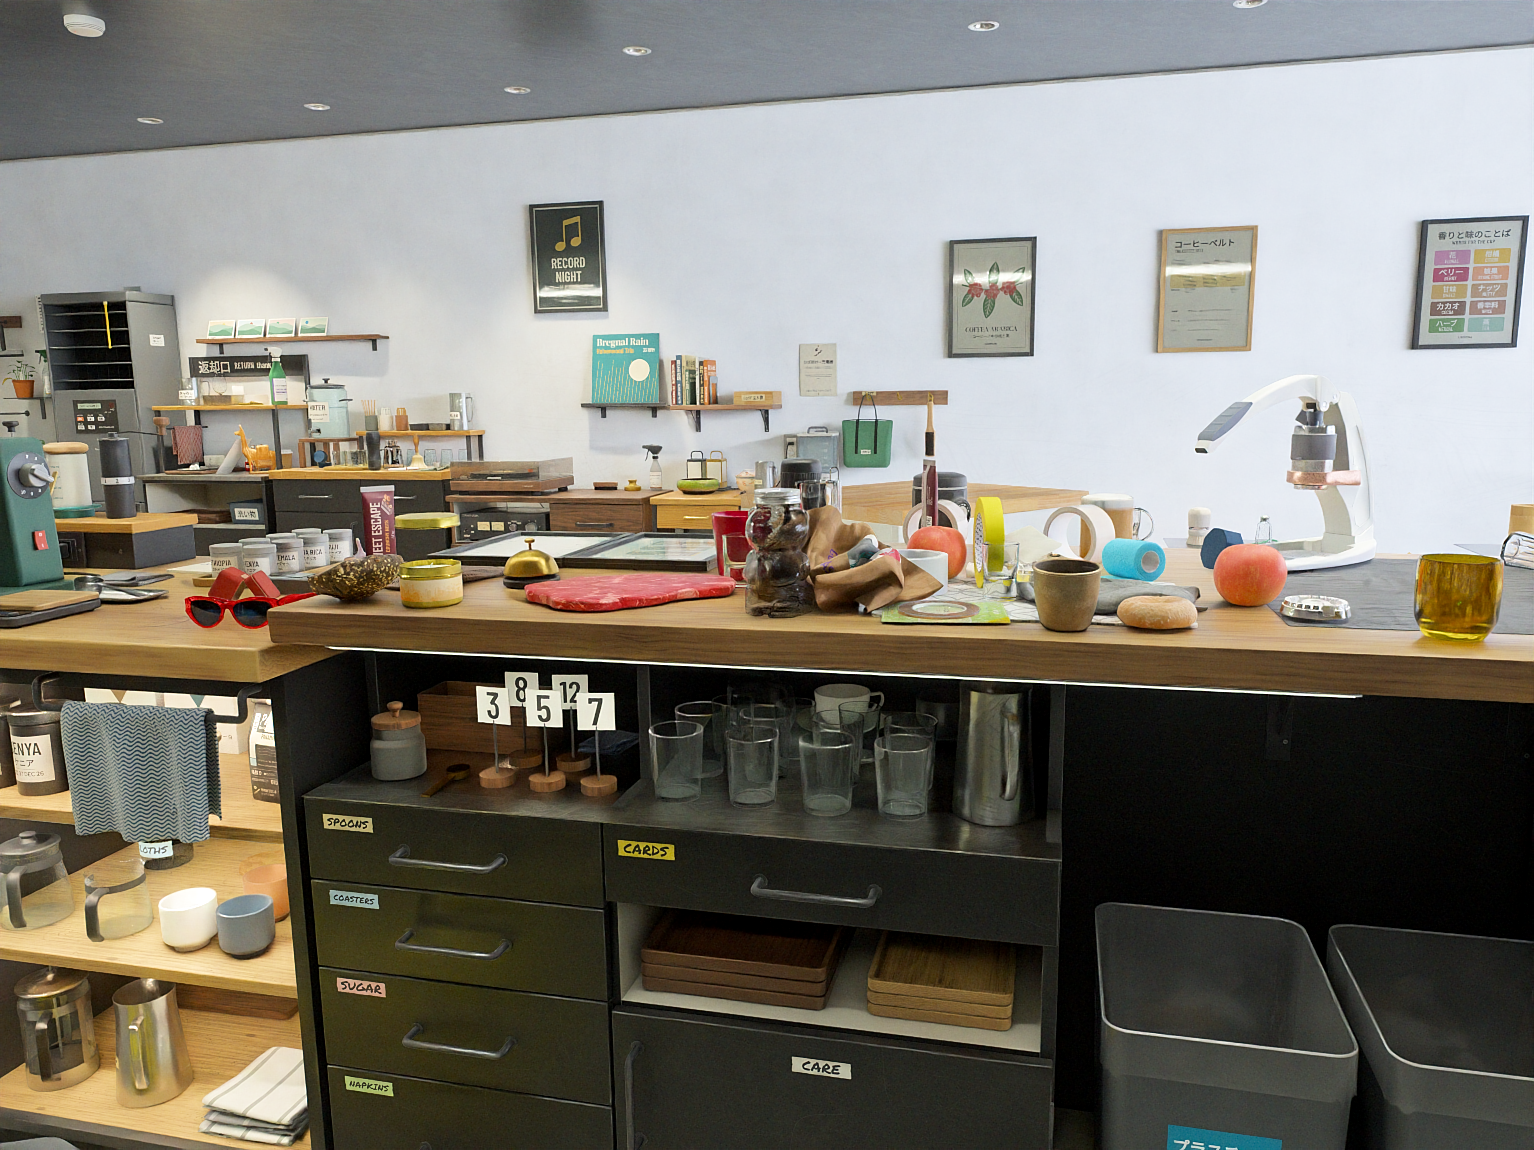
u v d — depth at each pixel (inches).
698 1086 56.24
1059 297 176.47
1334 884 68.97
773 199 184.60
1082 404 178.30
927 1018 54.83
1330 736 67.59
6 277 223.28
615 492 191.00
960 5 137.52
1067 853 72.67
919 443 185.48
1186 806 70.34
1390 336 166.27
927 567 56.61
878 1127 54.21
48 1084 70.91
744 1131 56.03
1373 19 144.68
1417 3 138.83
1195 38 151.64
